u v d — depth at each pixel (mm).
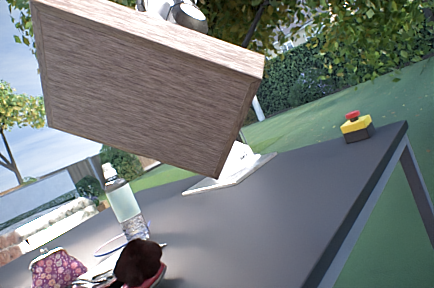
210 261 545
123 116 423
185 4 769
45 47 369
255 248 520
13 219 5807
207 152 443
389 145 747
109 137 456
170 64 357
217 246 594
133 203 831
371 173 624
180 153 454
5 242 2091
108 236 1073
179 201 1132
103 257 850
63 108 432
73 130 458
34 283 716
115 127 440
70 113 436
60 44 363
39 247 1460
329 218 513
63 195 6677
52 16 341
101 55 364
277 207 659
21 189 6162
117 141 459
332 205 556
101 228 1268
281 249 480
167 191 1462
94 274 680
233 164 1136
